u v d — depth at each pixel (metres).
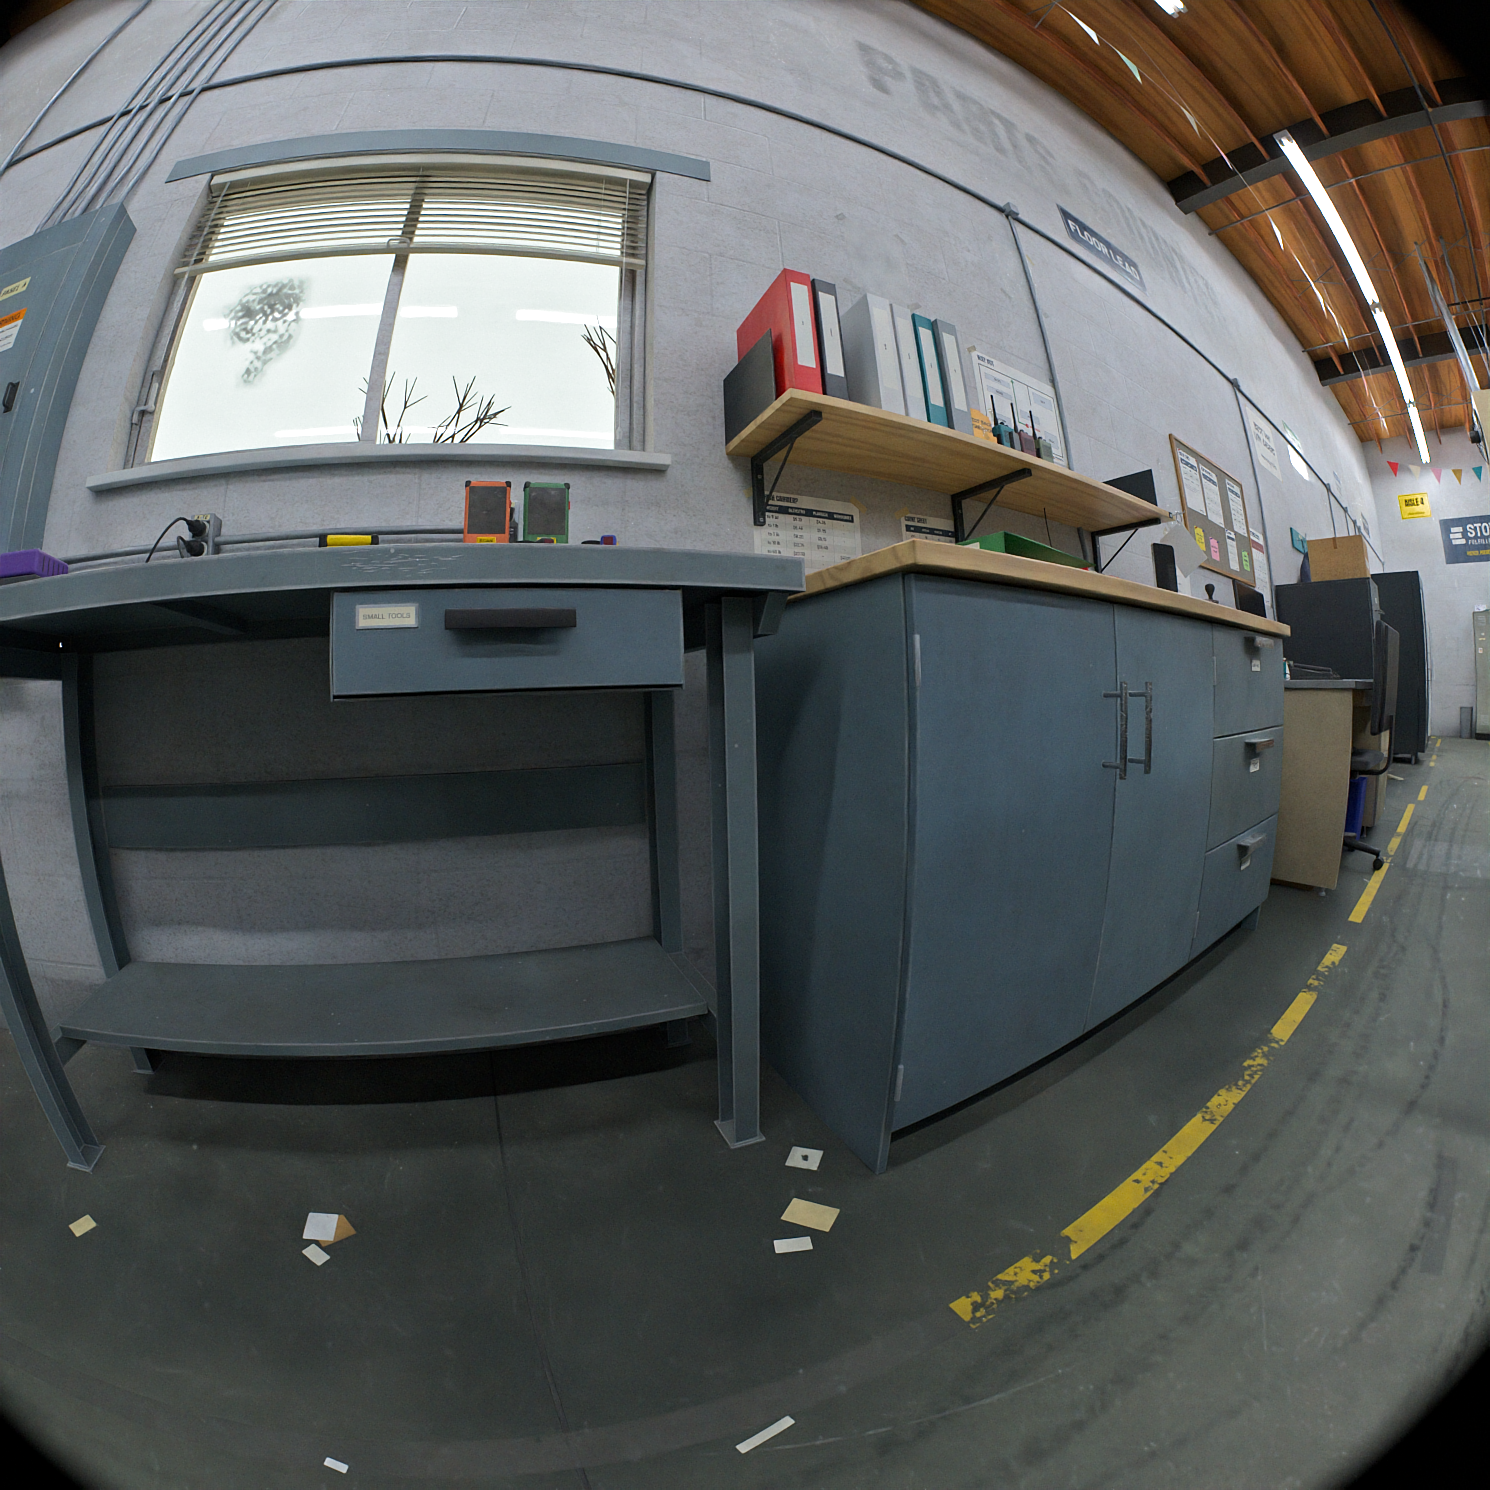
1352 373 3.464
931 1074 0.726
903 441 1.148
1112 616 0.834
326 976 0.899
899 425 1.070
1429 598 4.567
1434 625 4.536
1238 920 1.147
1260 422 2.617
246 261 0.830
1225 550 2.186
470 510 0.865
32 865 0.701
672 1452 0.280
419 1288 0.472
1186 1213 0.473
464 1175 0.715
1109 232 1.960
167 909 0.845
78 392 0.685
